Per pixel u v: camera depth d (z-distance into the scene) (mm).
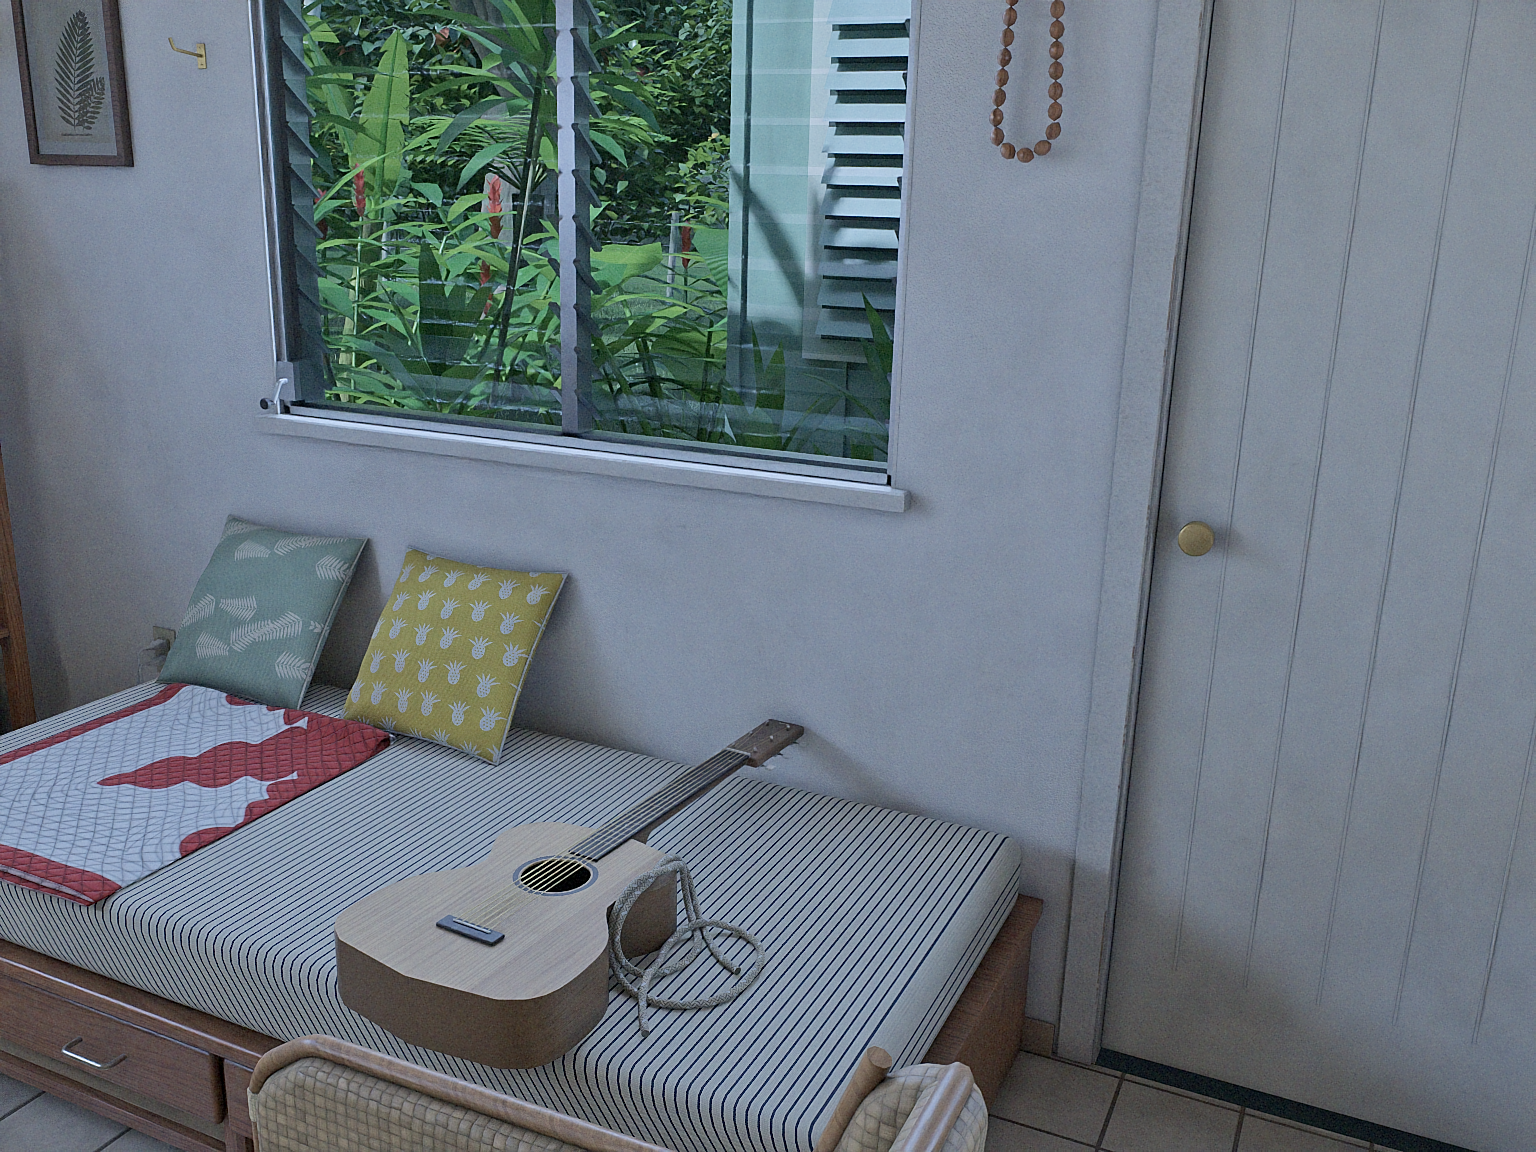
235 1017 1946
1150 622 2242
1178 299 2080
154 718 2692
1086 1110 2310
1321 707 2157
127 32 2823
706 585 2543
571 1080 1694
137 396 3065
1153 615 2237
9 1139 2170
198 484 3049
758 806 2405
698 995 1836
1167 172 2017
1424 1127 2248
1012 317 2179
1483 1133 2208
